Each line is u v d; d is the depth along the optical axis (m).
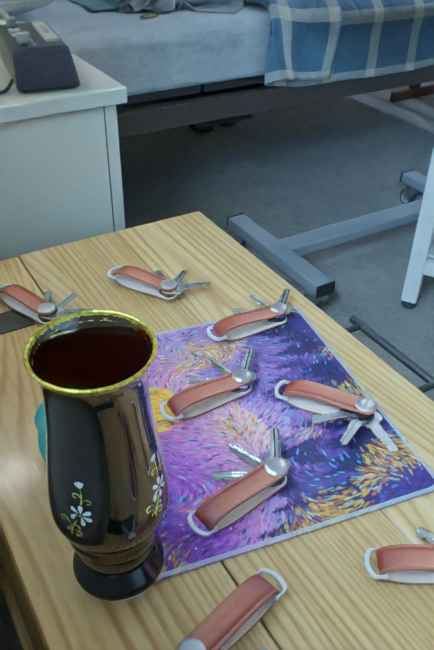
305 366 0.682
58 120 0.867
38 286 0.809
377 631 0.452
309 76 1.731
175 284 0.772
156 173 2.227
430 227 1.445
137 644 0.443
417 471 0.568
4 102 0.820
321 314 0.764
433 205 1.415
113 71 1.481
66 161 0.903
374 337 0.749
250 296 0.767
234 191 2.117
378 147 2.456
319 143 2.479
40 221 0.931
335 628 0.454
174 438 0.597
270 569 0.491
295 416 0.622
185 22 1.538
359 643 0.445
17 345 0.708
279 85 1.716
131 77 1.509
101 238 0.905
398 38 1.845
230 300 0.785
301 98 1.783
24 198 0.900
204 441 0.594
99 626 0.453
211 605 0.467
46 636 0.447
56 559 0.495
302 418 0.620
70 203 0.940
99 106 0.874
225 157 2.352
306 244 1.621
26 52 0.816
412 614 0.463
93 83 0.891
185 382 0.659
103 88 0.872
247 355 0.673
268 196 2.090
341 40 1.747
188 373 0.671
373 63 1.839
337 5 1.692
